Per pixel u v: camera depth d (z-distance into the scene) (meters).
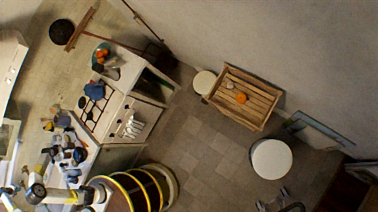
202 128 1.964
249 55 0.930
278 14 0.496
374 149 0.868
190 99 2.081
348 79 0.533
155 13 1.088
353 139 1.006
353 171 1.255
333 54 0.484
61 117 1.350
